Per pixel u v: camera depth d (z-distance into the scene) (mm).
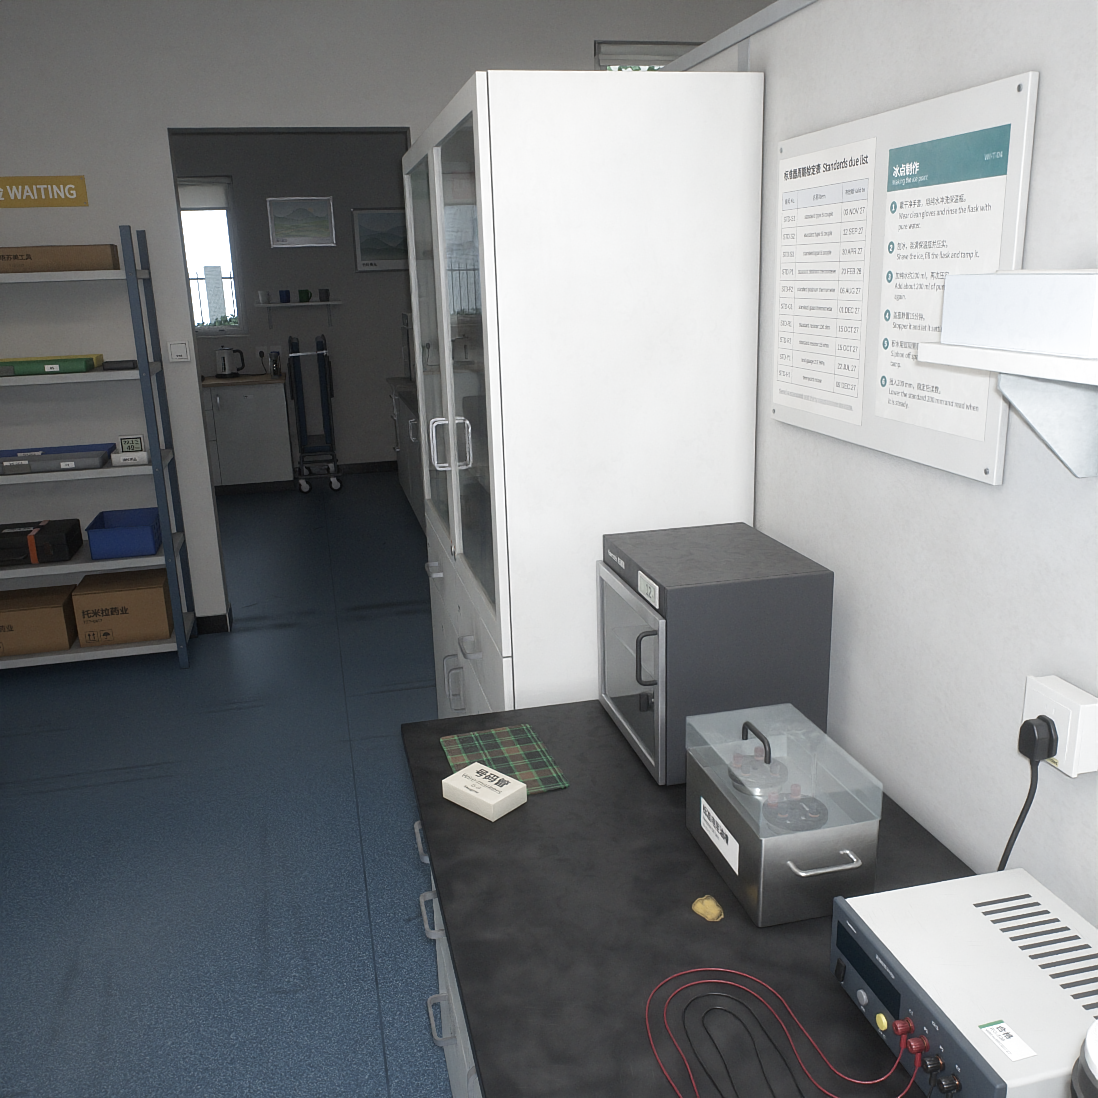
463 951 1225
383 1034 2205
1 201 4104
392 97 4335
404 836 2979
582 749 1728
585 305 1761
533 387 1778
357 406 8318
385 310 8173
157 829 3061
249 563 5889
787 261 1687
